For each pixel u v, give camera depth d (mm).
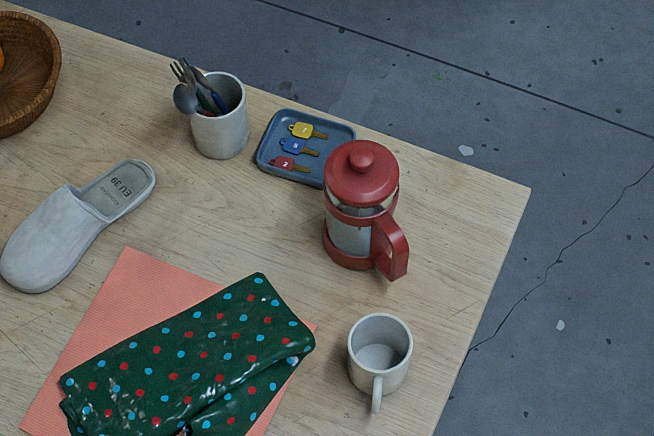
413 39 2584
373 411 1272
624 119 2457
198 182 1497
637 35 2593
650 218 2316
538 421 2075
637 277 2240
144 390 1292
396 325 1295
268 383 1315
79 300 1402
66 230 1388
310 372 1347
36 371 1348
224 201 1481
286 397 1330
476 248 1439
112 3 2657
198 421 1253
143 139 1537
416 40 2582
